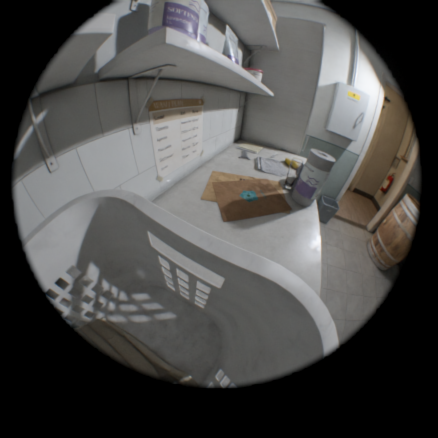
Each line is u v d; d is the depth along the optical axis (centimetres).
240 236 38.7
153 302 21.0
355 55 59.4
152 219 13.3
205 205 48.7
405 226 53.0
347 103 88.9
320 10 46.6
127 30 16.7
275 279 8.9
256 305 10.5
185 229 12.7
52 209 16.7
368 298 55.5
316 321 5.4
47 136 13.0
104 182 29.1
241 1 23.1
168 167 51.1
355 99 81.5
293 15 68.0
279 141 105.1
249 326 11.3
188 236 12.1
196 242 11.6
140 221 15.1
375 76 56.6
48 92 9.9
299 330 6.0
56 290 7.5
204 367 10.6
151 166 43.3
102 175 28.1
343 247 118.5
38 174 12.7
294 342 5.7
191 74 30.4
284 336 6.9
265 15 29.6
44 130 11.8
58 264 9.4
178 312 20.2
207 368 10.5
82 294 11.8
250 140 117.8
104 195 15.2
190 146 59.2
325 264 104.9
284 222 43.6
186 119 50.4
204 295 24.3
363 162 192.7
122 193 16.0
